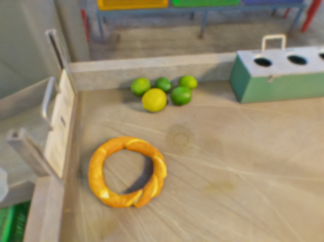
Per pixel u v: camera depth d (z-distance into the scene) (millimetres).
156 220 420
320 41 2201
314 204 444
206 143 534
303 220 424
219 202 444
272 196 453
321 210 436
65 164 492
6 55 943
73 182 465
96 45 2077
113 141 501
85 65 604
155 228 411
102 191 431
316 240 401
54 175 415
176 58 631
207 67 636
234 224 418
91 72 597
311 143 539
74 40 1214
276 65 565
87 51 1409
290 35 2262
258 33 2273
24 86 1092
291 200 448
